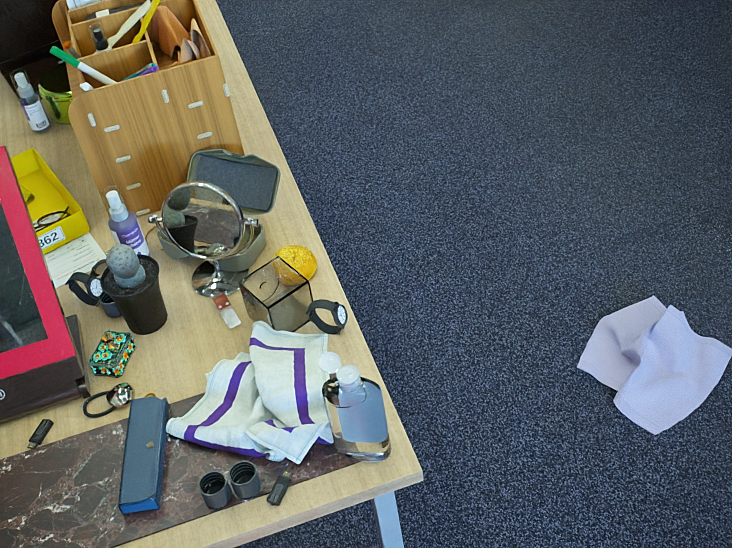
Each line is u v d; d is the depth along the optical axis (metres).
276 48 3.413
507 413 2.184
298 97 3.179
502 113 2.982
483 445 2.131
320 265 1.539
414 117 3.023
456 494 2.052
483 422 2.174
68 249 1.642
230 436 1.286
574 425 2.139
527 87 3.063
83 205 1.723
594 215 2.609
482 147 2.875
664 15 3.260
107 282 1.436
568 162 2.778
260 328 1.411
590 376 2.229
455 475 2.085
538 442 2.119
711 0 3.291
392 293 2.494
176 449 1.313
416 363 2.319
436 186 2.774
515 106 3.000
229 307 1.489
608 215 2.602
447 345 2.347
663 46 3.132
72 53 1.571
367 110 3.080
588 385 2.211
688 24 3.205
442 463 2.111
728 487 1.986
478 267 2.523
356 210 2.742
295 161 2.938
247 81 1.945
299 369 1.334
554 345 2.307
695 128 2.817
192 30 1.557
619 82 3.022
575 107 2.959
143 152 1.599
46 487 1.295
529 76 3.104
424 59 3.248
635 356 2.200
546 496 2.022
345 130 3.019
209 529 1.222
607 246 2.520
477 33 3.323
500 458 2.102
